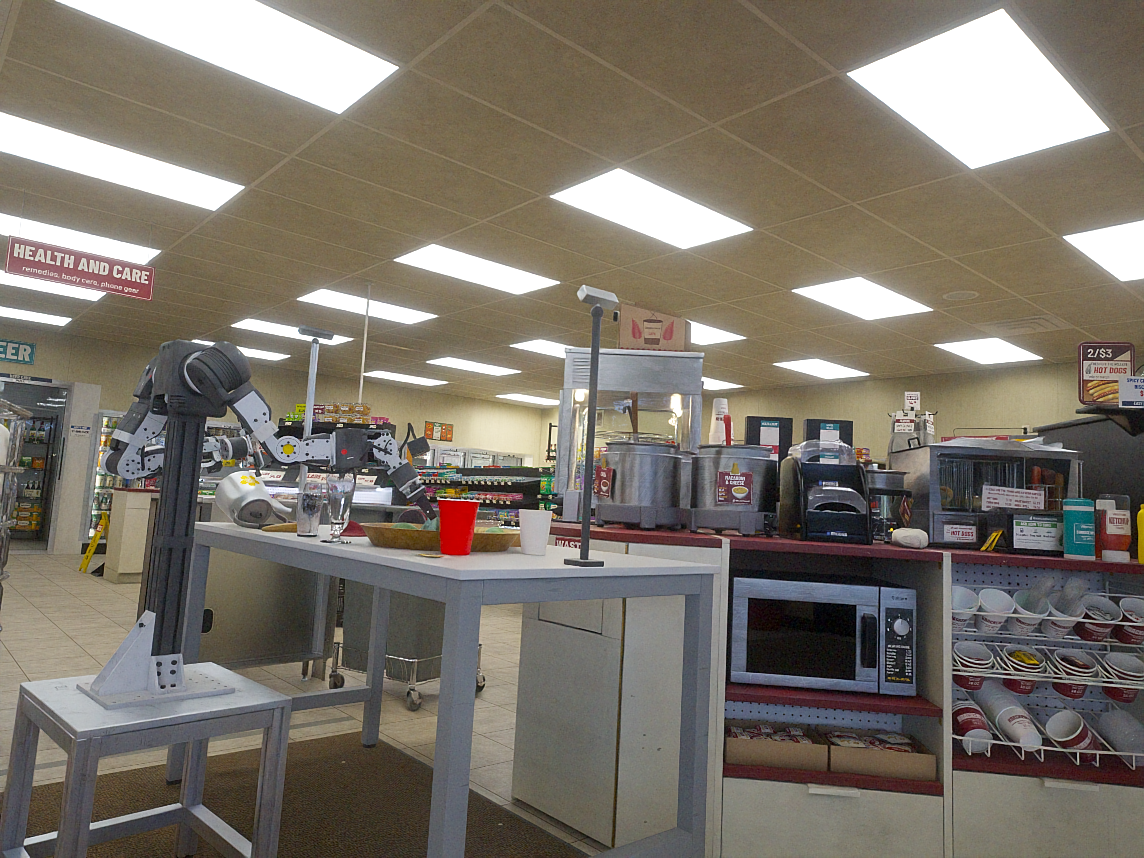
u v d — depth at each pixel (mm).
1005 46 2871
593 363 1632
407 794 2443
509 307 7081
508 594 1432
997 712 2195
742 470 2492
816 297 6210
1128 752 2070
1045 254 4996
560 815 2284
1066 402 8057
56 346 9573
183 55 3235
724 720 2344
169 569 1728
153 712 1557
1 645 4332
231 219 5175
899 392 9385
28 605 5694
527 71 3196
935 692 2156
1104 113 3298
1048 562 2122
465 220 4933
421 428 12832
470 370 10644
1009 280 5551
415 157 4062
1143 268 5162
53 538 9470
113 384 9949
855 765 2126
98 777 2470
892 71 3058
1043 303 6069
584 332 7934
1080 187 4010
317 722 3174
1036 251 4950
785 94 3260
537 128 3668
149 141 4072
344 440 1759
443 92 3398
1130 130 3430
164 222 5318
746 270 5628
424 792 2467
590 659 2260
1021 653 2171
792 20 2782
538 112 3522
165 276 6707
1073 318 6450
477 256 5633
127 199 4928
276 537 1987
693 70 3123
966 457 2940
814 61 3021
